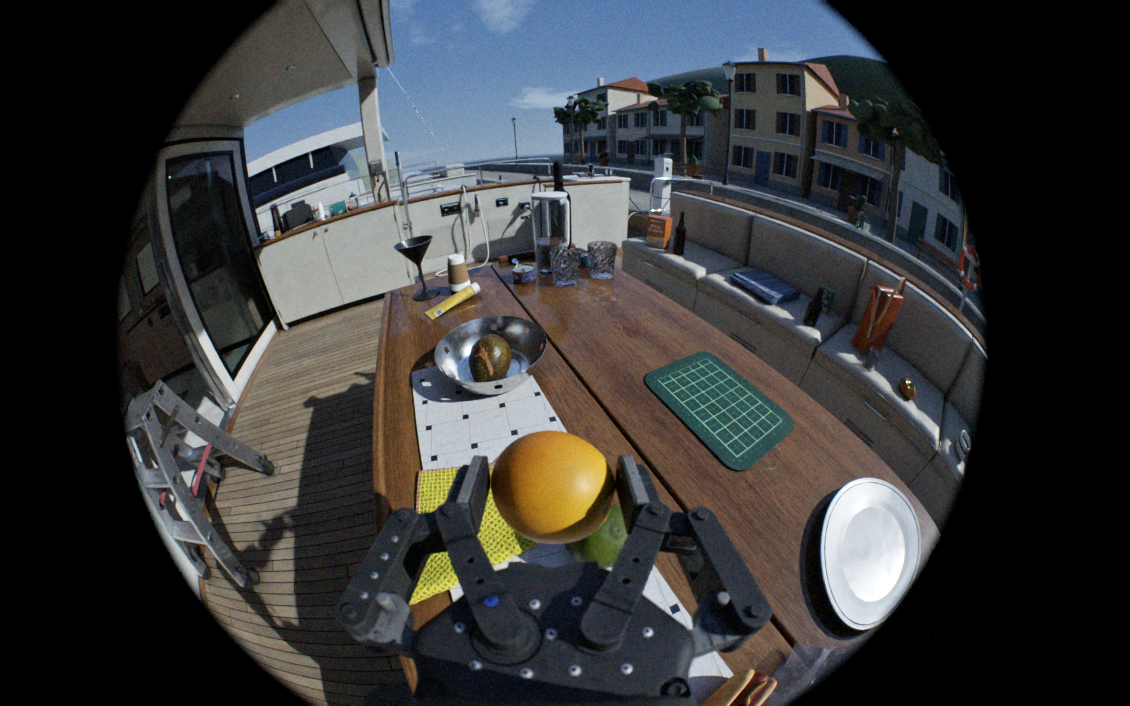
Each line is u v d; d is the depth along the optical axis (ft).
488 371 1.602
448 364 1.799
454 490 0.418
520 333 2.004
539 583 0.262
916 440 1.761
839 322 3.682
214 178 4.691
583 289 2.729
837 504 0.837
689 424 1.401
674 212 6.891
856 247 3.651
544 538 0.430
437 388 1.733
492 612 0.205
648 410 1.516
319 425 4.397
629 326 2.187
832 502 0.849
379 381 1.724
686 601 0.748
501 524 1.044
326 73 4.415
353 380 5.418
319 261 7.009
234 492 2.935
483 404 1.618
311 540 2.696
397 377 1.850
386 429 1.489
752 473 1.130
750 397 1.503
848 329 3.415
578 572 0.276
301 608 1.873
